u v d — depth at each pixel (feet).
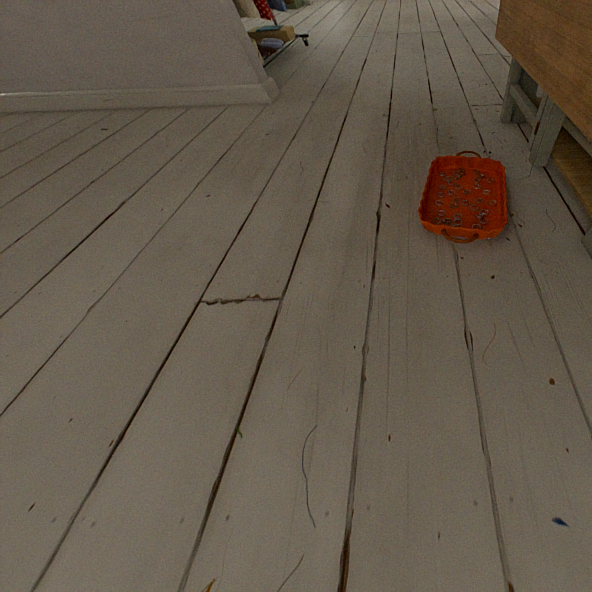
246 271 2.618
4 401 1.904
